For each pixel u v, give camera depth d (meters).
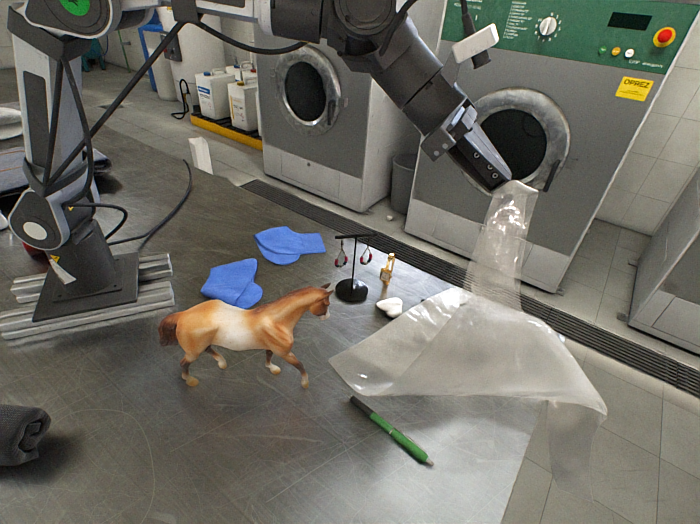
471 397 0.506
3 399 0.460
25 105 0.398
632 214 2.607
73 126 0.440
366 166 2.354
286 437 0.446
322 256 0.735
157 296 0.580
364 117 2.174
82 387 0.479
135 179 0.937
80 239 0.513
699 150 2.252
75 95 0.372
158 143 3.316
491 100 1.695
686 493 1.250
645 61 1.371
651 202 2.511
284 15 0.348
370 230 2.420
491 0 1.557
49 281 0.576
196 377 0.502
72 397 0.468
